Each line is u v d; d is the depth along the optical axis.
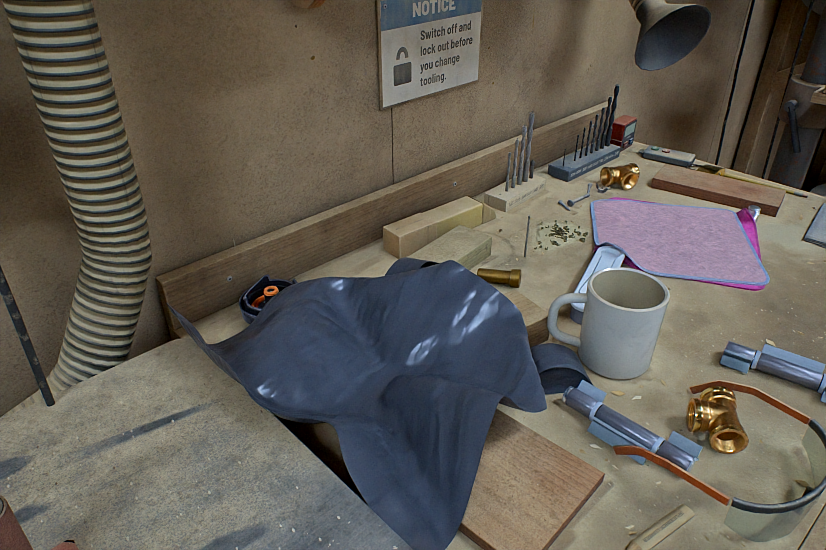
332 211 0.879
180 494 0.476
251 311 0.755
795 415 0.593
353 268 0.885
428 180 0.979
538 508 0.537
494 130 1.087
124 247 0.584
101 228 0.568
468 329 0.685
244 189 0.785
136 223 0.585
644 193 1.087
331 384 0.640
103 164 0.541
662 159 1.195
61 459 0.504
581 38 1.158
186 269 0.753
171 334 0.779
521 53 1.055
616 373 0.684
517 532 0.518
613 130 1.228
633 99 1.386
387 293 0.725
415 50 0.885
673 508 0.552
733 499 0.507
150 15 0.629
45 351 0.691
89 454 0.509
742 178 1.125
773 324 0.775
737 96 1.803
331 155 0.860
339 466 0.592
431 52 0.907
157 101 0.668
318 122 0.823
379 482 0.500
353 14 0.794
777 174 1.450
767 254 0.915
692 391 0.671
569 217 1.012
